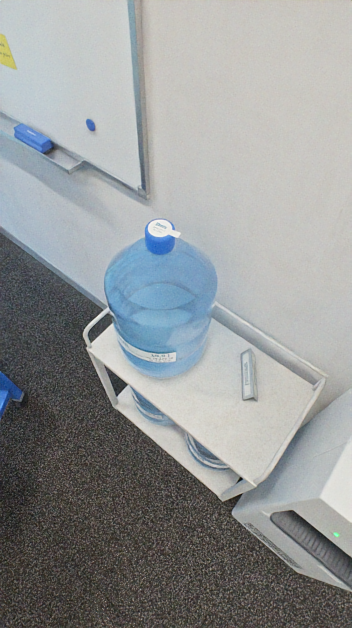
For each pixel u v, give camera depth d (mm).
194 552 1322
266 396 1003
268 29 497
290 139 586
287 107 554
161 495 1419
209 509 1397
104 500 1405
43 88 900
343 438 650
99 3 628
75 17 683
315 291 789
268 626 1217
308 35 472
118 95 751
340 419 759
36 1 719
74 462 1476
